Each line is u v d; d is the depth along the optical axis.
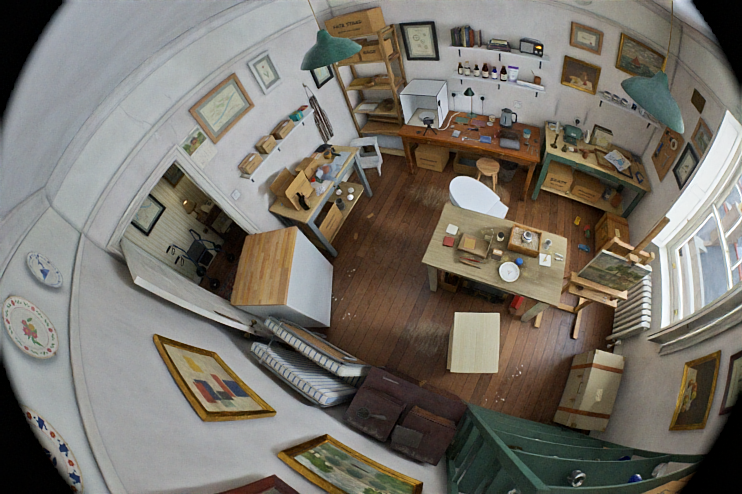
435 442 1.045
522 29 1.527
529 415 1.619
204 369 0.917
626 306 1.515
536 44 1.514
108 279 0.827
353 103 3.295
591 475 0.324
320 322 2.420
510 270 1.682
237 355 1.476
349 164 2.771
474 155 3.189
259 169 2.312
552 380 1.721
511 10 1.403
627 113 1.455
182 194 2.881
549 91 1.955
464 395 1.923
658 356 0.851
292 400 1.277
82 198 0.786
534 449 0.707
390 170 3.636
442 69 2.444
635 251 0.926
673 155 0.981
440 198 3.149
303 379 1.365
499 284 1.660
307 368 1.694
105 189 0.955
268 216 2.618
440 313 2.410
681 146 0.825
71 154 0.592
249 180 2.244
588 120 1.906
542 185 2.632
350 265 2.961
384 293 2.675
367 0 1.903
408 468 0.926
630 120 1.483
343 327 2.579
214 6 0.838
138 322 0.800
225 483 0.334
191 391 0.649
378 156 3.495
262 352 1.503
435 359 2.182
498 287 1.657
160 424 0.375
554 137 2.129
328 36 1.002
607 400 1.111
